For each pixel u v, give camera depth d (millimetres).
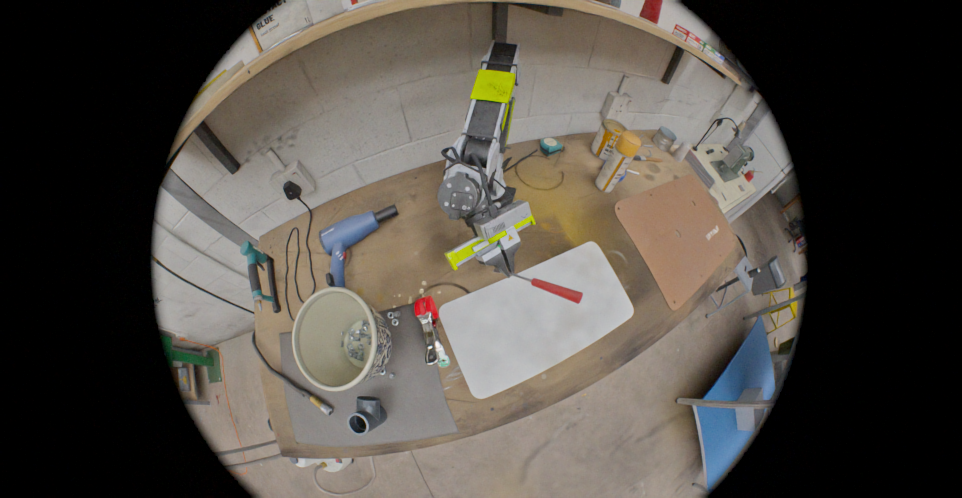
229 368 1164
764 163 936
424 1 162
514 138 772
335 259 538
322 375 363
